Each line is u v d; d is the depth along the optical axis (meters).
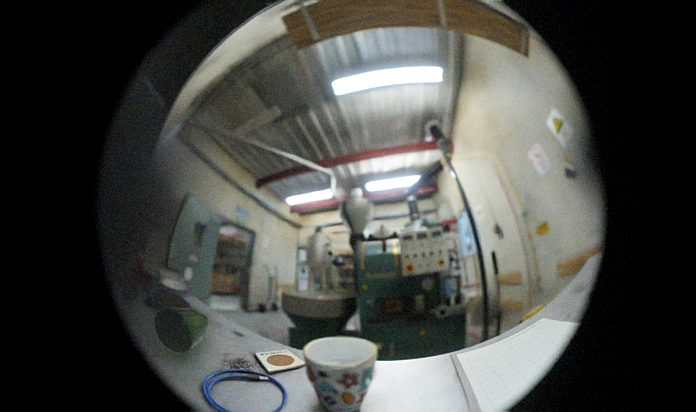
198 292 1.500
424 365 0.141
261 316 2.483
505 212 1.343
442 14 0.235
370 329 1.070
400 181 3.656
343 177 3.920
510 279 1.115
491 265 1.643
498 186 1.441
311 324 1.170
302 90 1.850
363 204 1.811
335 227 5.225
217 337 0.162
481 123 1.456
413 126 2.505
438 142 2.241
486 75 0.889
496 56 0.531
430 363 0.142
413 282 1.173
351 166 3.577
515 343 0.072
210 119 1.846
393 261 1.310
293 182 4.029
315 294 2.010
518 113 0.715
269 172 3.627
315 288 9.846
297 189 4.436
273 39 0.722
